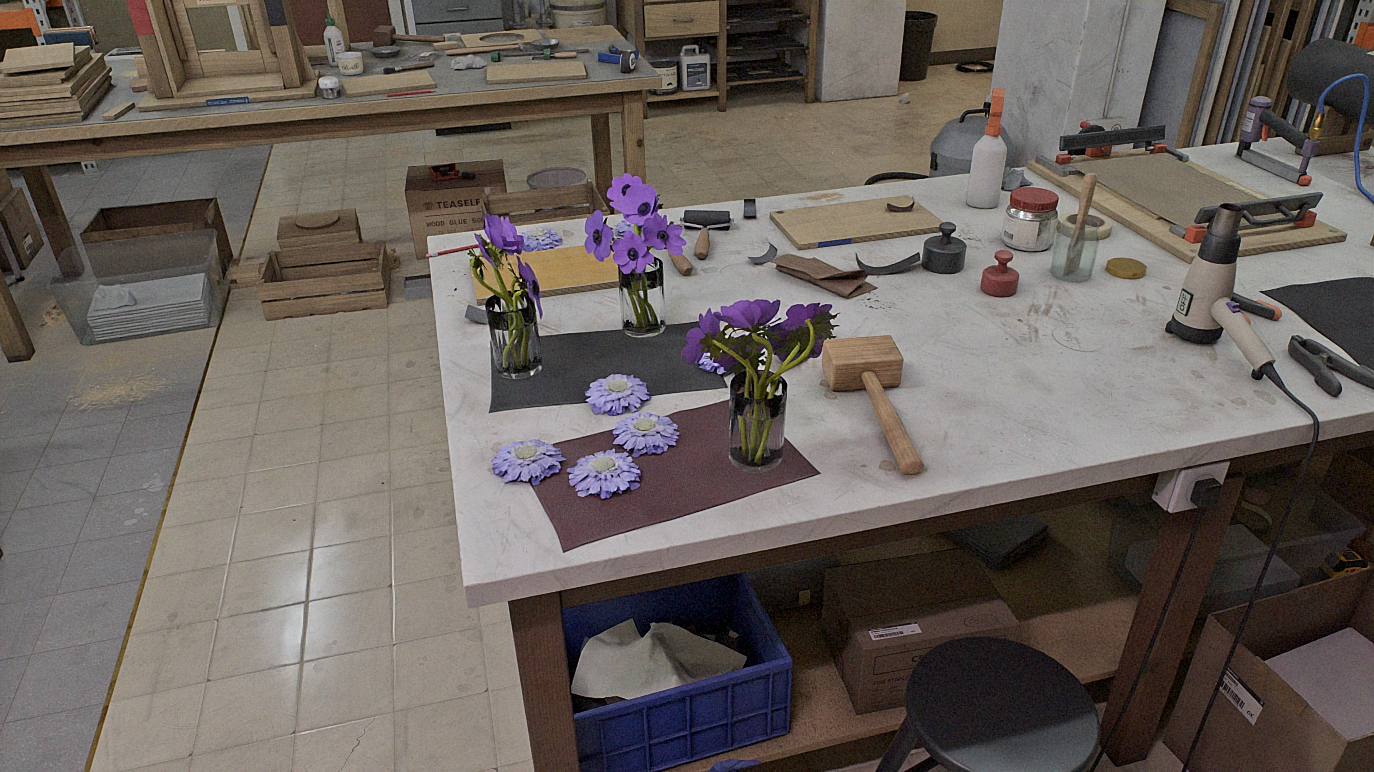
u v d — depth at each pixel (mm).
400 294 3796
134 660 2224
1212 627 1799
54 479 2812
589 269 1948
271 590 2410
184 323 3569
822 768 1952
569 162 5078
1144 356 1654
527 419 1521
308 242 3964
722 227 2136
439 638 2265
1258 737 1742
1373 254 1984
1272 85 3801
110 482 2796
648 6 5363
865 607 1815
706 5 5443
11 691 2154
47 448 2945
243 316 3659
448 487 2750
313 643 2258
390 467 2835
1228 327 1612
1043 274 1931
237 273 3839
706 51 5700
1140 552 2088
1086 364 1635
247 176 4972
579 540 1274
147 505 2703
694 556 1284
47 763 1993
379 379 3256
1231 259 1605
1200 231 1988
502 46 3749
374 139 5458
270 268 3751
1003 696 1541
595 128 4232
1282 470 2428
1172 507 1504
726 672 1795
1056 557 2172
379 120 3309
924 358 1660
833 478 1381
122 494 2747
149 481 2797
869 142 5276
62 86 2994
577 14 5491
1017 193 2013
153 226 3735
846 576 1887
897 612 1805
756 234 2123
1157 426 1477
